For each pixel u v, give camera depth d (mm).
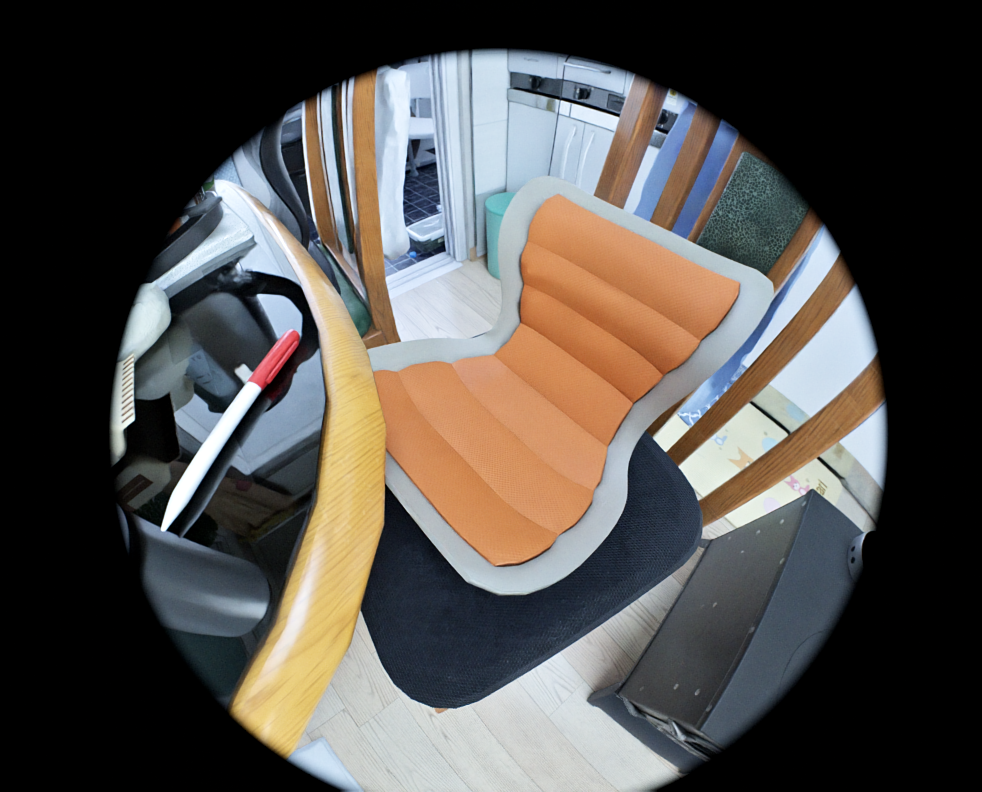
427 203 1780
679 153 295
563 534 315
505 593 246
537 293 421
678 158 298
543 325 436
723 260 294
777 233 248
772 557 463
